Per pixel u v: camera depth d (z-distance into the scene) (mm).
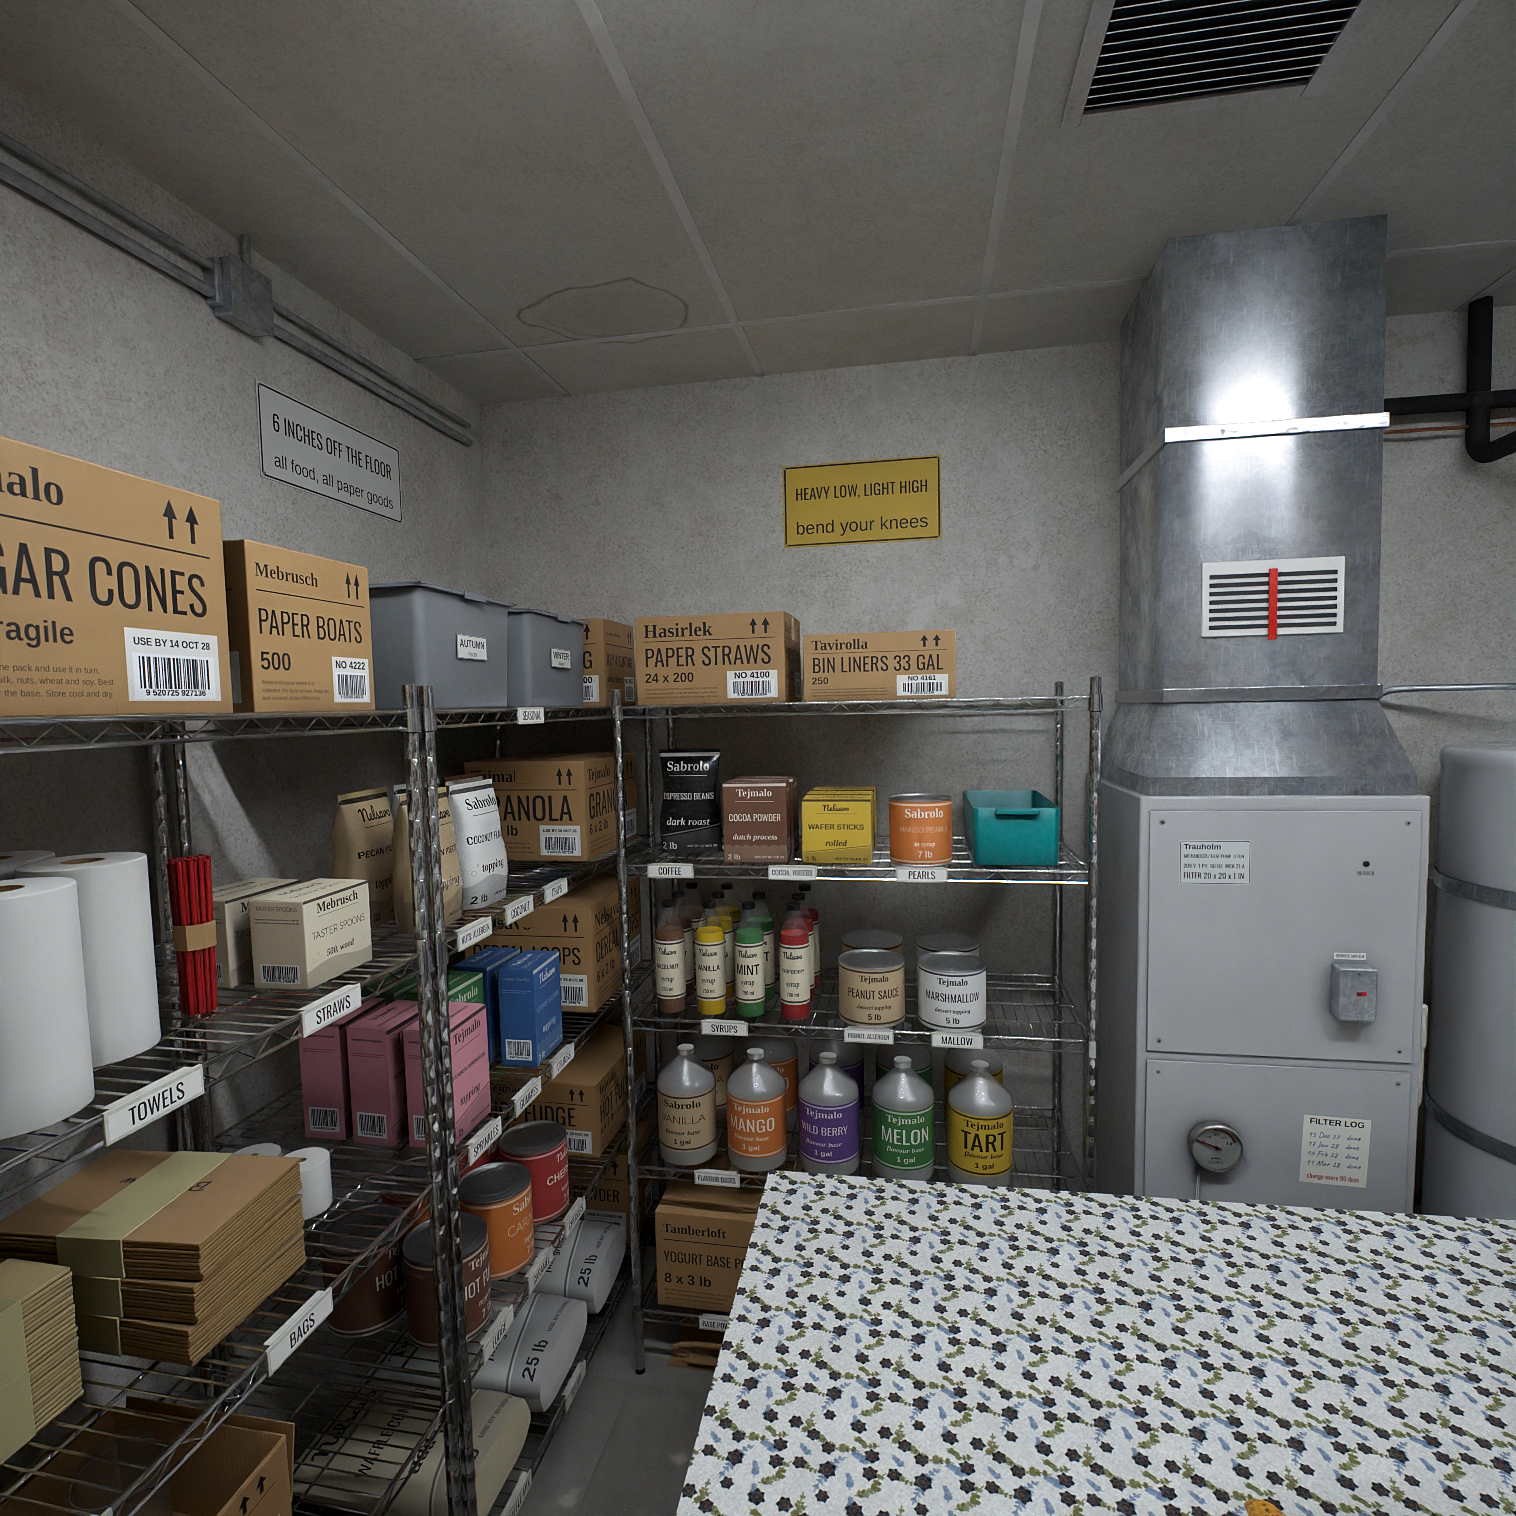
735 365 2378
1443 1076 1956
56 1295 936
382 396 2124
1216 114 1378
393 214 1610
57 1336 935
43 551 797
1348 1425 1126
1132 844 1840
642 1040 2551
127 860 967
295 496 1837
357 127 1365
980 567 2378
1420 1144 2266
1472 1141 1866
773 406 2457
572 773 2139
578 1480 1894
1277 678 1777
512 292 1928
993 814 1956
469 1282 1563
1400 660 2190
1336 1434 1113
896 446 2398
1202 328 1755
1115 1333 1308
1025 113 1370
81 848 1352
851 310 2051
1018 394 2324
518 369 2368
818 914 2543
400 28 1166
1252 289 1731
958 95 1326
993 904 2441
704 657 2057
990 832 1962
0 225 1230
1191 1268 1453
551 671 1987
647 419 2532
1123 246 1785
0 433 1232
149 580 913
